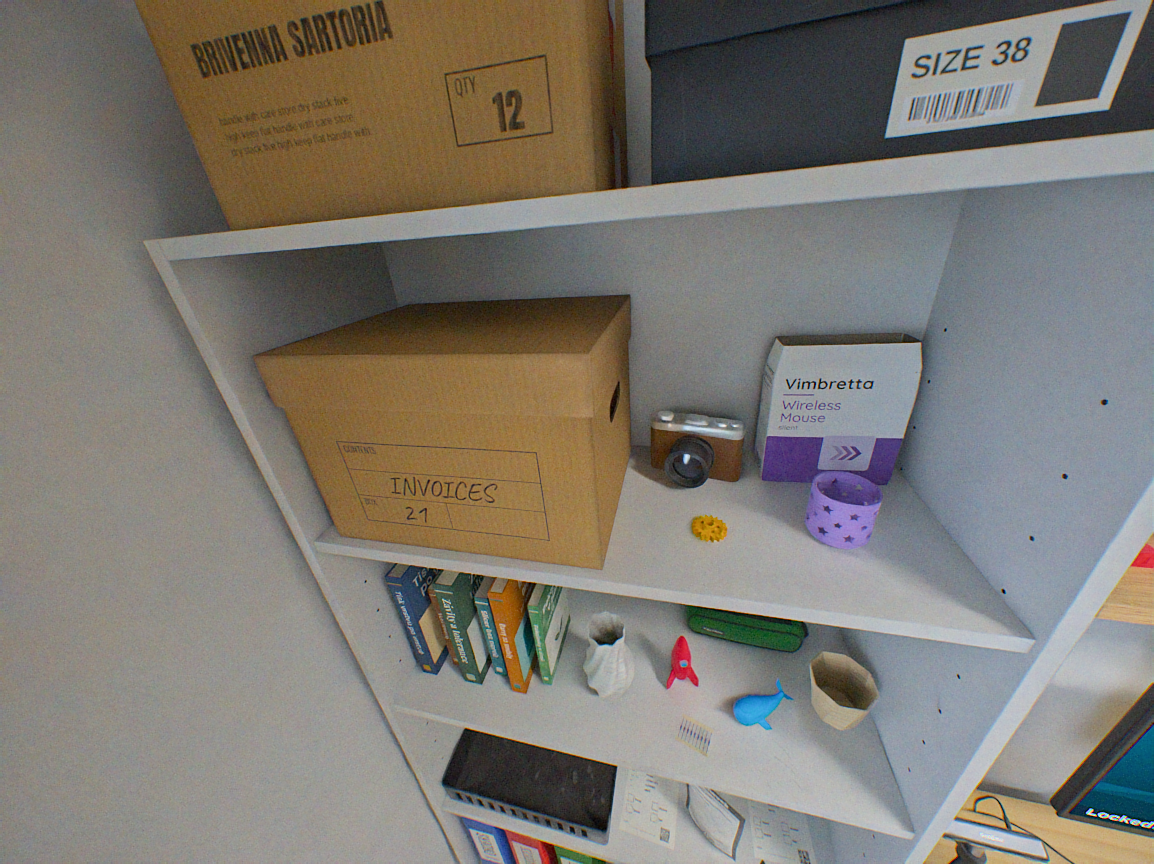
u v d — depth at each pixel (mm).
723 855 735
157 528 410
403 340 419
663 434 571
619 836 768
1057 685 711
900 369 458
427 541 484
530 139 284
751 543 454
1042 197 342
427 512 461
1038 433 338
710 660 697
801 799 526
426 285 634
